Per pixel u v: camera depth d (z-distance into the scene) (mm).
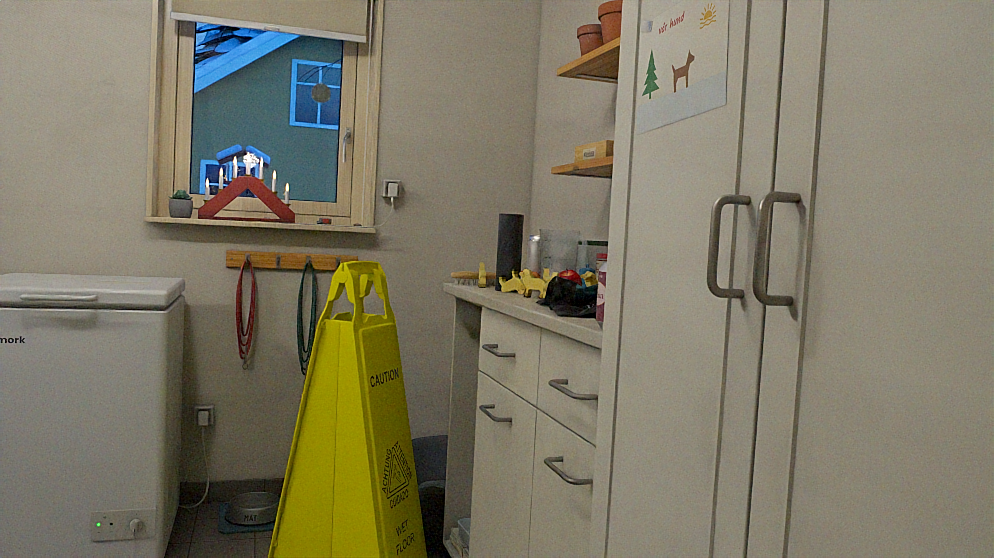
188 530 2508
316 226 2757
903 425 569
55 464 2057
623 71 1036
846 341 628
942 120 545
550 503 1443
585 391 1308
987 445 502
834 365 640
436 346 3004
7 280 2157
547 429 1470
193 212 2812
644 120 973
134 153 2618
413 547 2098
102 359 2076
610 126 2403
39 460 2044
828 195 654
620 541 998
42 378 2033
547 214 2903
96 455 2088
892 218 586
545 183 2934
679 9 899
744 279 764
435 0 2906
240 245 2749
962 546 517
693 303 852
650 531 925
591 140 2538
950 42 540
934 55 553
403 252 2937
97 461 2090
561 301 1572
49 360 2035
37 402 2033
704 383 825
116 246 2621
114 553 2119
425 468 2955
